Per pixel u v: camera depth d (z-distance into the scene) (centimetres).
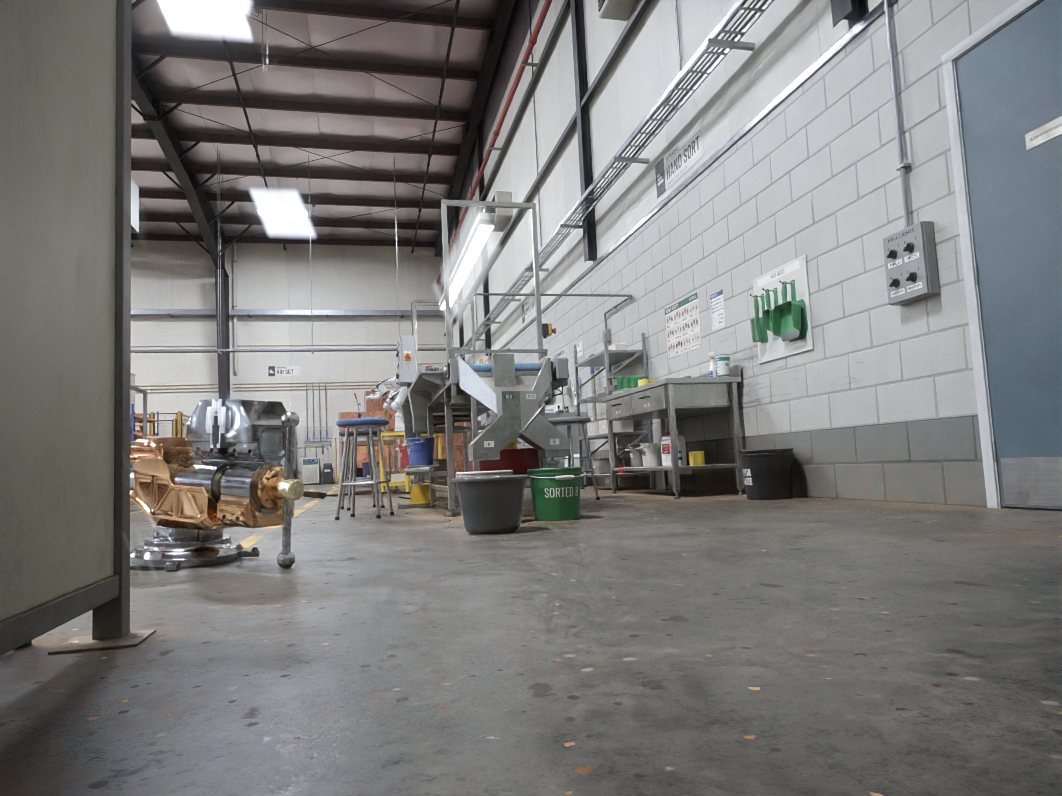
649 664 100.6
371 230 2220.9
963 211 330.2
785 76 465.4
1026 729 71.7
